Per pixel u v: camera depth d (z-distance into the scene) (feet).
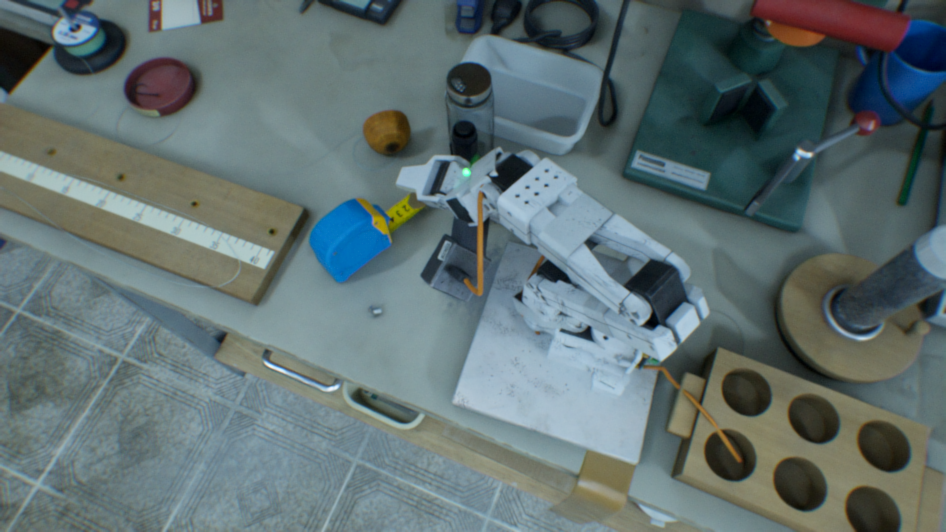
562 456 1.921
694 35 2.524
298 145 2.428
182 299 2.167
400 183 1.869
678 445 1.927
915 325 1.897
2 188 2.302
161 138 2.457
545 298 1.631
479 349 2.015
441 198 1.707
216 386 4.918
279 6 2.741
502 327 2.045
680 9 2.719
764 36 2.320
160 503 4.563
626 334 1.382
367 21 2.692
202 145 2.438
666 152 2.291
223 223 2.222
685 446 1.855
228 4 2.752
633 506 3.934
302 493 4.571
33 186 2.306
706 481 1.764
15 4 3.151
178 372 4.973
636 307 1.273
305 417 4.801
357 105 2.504
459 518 4.476
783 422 1.827
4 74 4.441
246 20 2.710
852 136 2.389
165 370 4.982
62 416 4.846
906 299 1.711
